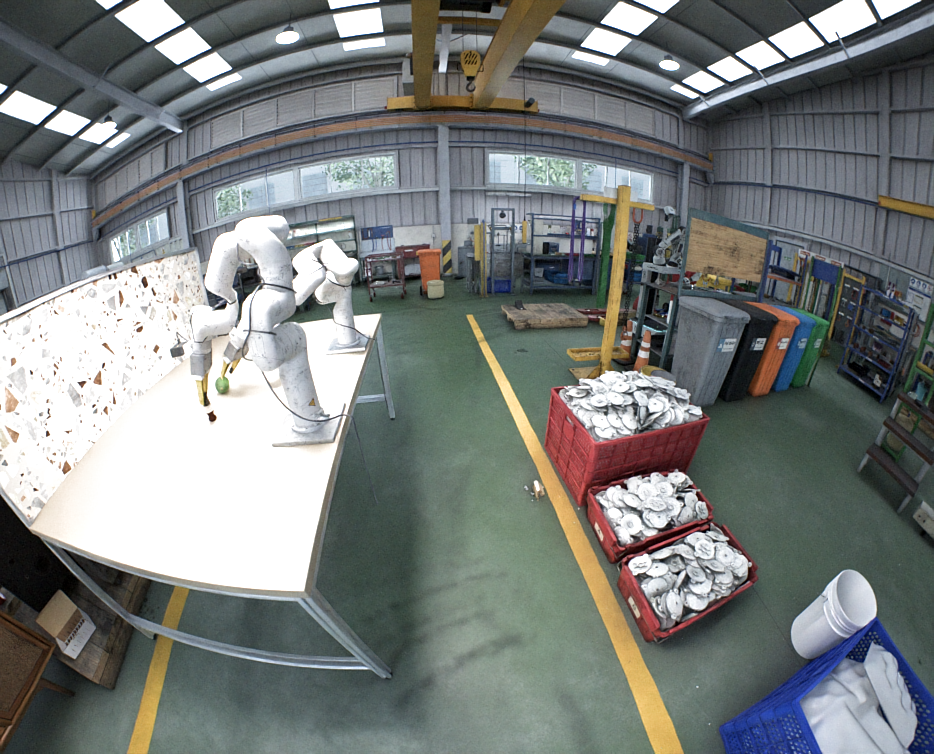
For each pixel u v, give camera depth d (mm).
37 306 381
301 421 848
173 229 6286
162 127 4327
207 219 6538
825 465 1564
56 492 435
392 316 4938
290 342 734
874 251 3022
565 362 3274
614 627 1011
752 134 5505
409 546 1420
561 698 783
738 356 2256
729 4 1729
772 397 2531
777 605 860
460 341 3844
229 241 616
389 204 7551
